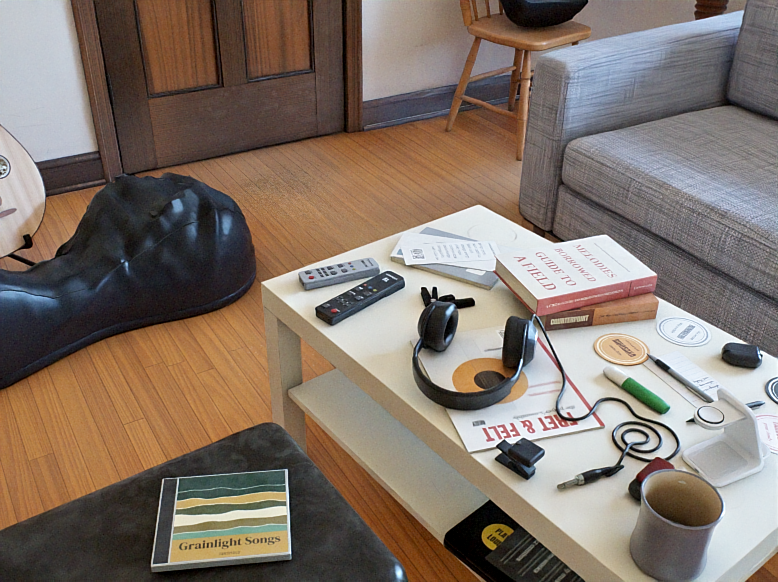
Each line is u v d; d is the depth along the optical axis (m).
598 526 1.028
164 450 1.777
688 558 0.931
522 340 1.241
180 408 1.896
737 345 1.324
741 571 1.012
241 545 0.858
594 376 1.287
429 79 3.474
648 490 0.967
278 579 0.837
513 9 2.975
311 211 2.764
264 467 0.972
